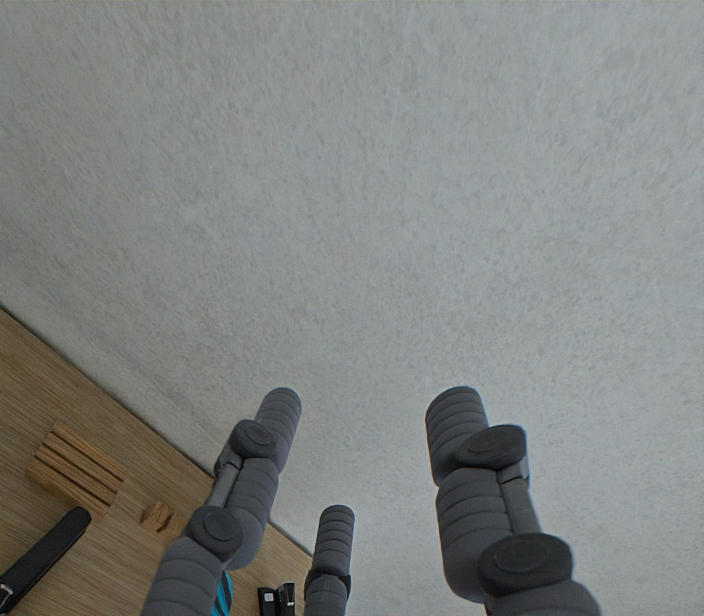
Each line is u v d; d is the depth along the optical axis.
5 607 0.397
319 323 0.376
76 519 0.464
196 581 0.081
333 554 0.151
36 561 0.424
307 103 0.256
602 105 0.219
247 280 0.365
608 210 0.251
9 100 0.310
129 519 0.549
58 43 0.273
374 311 0.350
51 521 0.491
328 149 0.271
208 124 0.282
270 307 0.379
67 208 0.366
